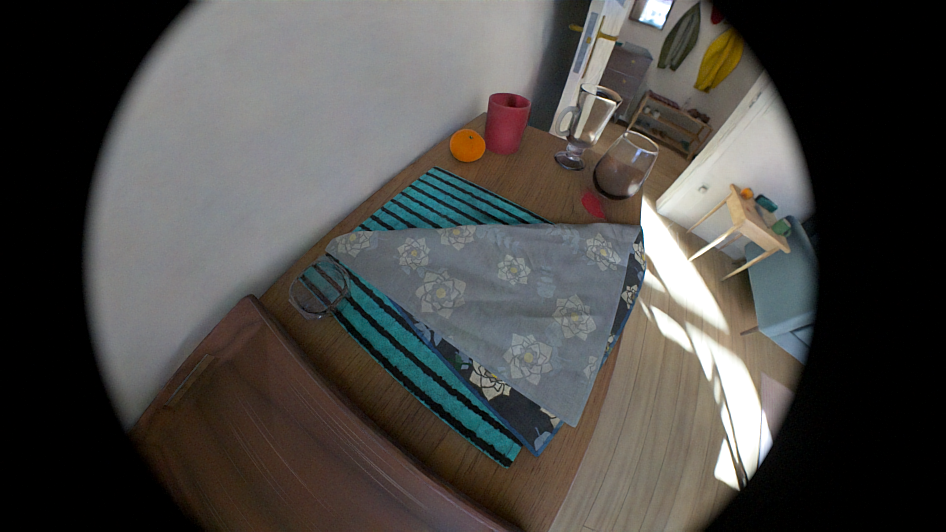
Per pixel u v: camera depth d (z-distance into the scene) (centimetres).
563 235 30.0
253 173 19.9
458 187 36.5
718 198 117.5
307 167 25.3
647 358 97.4
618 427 81.6
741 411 76.2
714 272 125.4
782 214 89.2
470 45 37.3
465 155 38.2
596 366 22.0
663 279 122.4
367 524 14.1
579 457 17.5
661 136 217.7
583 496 67.8
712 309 110.2
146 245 13.3
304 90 19.8
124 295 12.4
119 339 12.5
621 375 93.9
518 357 22.3
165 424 15.1
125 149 9.3
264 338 22.6
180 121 12.0
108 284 10.9
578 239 30.0
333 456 17.0
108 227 9.9
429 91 36.1
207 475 14.1
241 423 17.6
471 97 48.3
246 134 17.4
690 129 205.7
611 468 72.7
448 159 41.4
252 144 18.4
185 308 18.6
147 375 15.8
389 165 38.2
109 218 9.8
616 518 61.1
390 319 24.6
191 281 18.4
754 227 84.3
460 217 32.9
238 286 24.0
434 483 13.7
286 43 15.5
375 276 27.2
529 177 39.0
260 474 15.3
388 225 31.9
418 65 30.6
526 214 33.4
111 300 11.4
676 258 131.4
